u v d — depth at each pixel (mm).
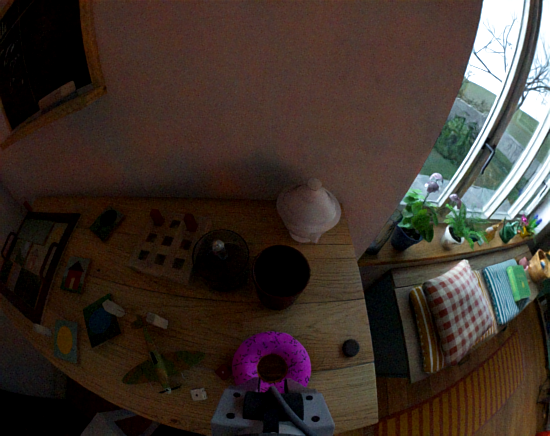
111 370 171
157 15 150
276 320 274
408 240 653
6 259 183
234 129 308
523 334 664
